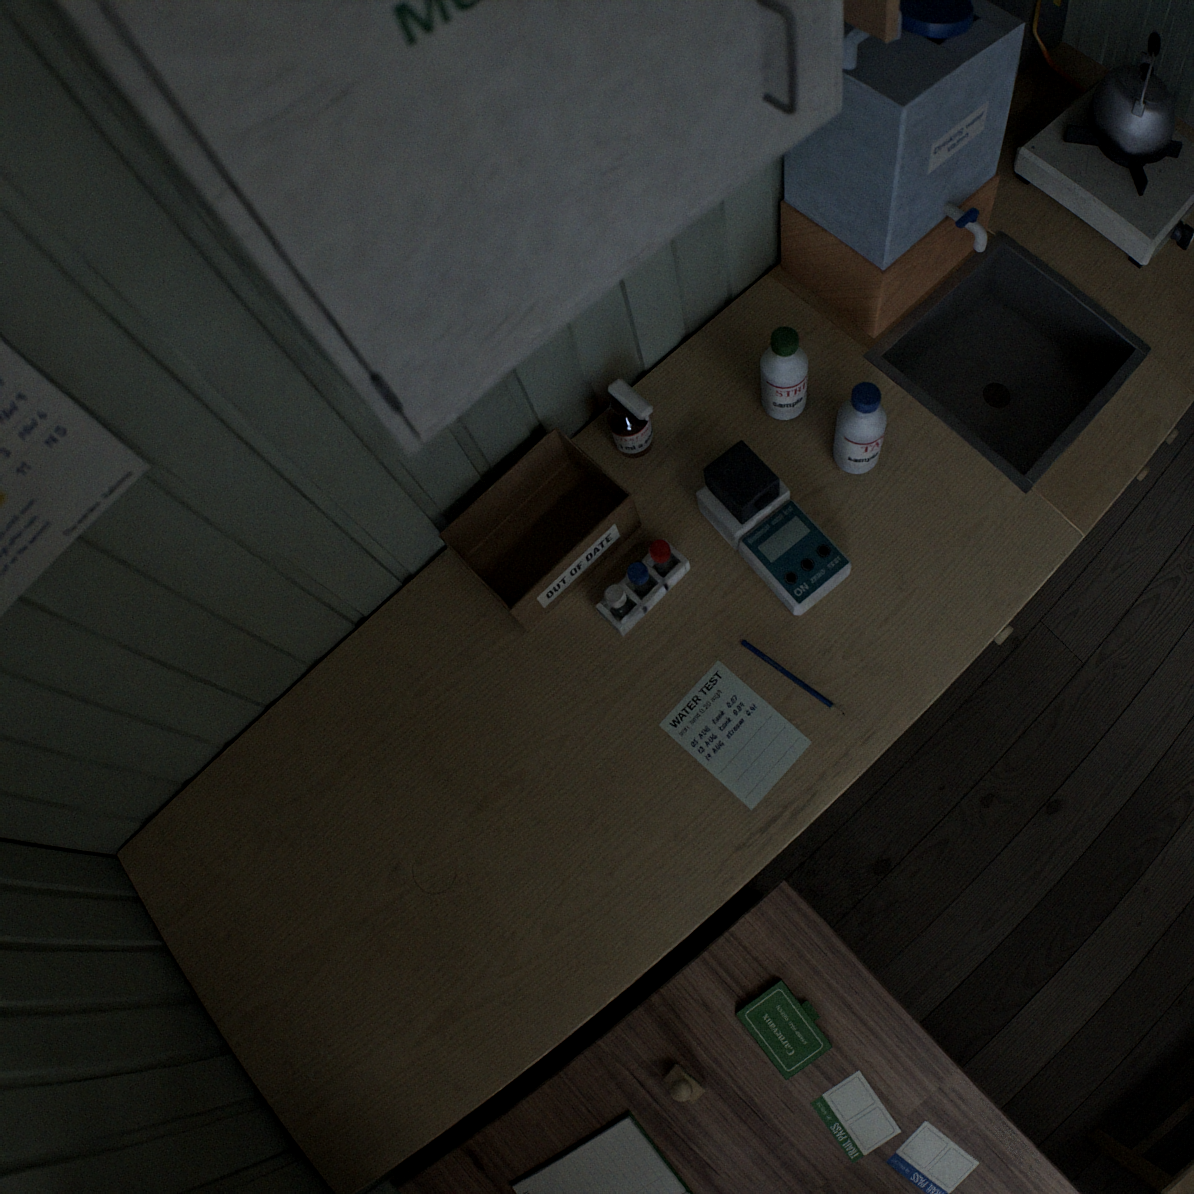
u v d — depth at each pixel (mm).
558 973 969
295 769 1116
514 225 577
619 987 951
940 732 1796
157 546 814
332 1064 978
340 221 478
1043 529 1021
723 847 981
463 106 473
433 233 534
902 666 1006
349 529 1027
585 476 1165
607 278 691
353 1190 917
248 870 1082
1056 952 1590
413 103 449
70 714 882
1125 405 1048
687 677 1054
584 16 475
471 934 1003
